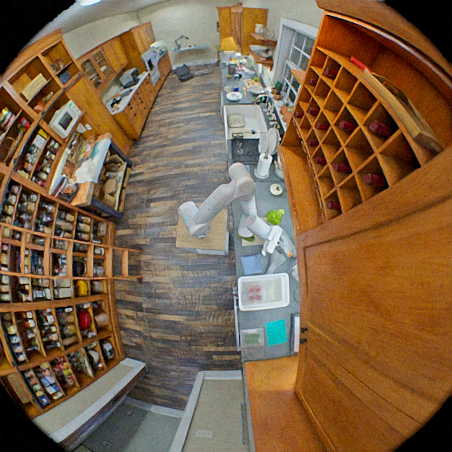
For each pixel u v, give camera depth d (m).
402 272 0.187
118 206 2.384
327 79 0.318
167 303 2.051
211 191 2.400
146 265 2.172
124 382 1.164
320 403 0.322
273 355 1.084
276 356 1.080
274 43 0.891
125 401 1.379
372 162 0.282
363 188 0.333
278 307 1.184
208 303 2.051
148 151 2.630
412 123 0.119
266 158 1.245
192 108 2.885
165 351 1.874
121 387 1.042
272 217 1.221
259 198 1.387
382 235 0.255
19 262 0.552
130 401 1.434
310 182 0.849
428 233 0.127
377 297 0.251
